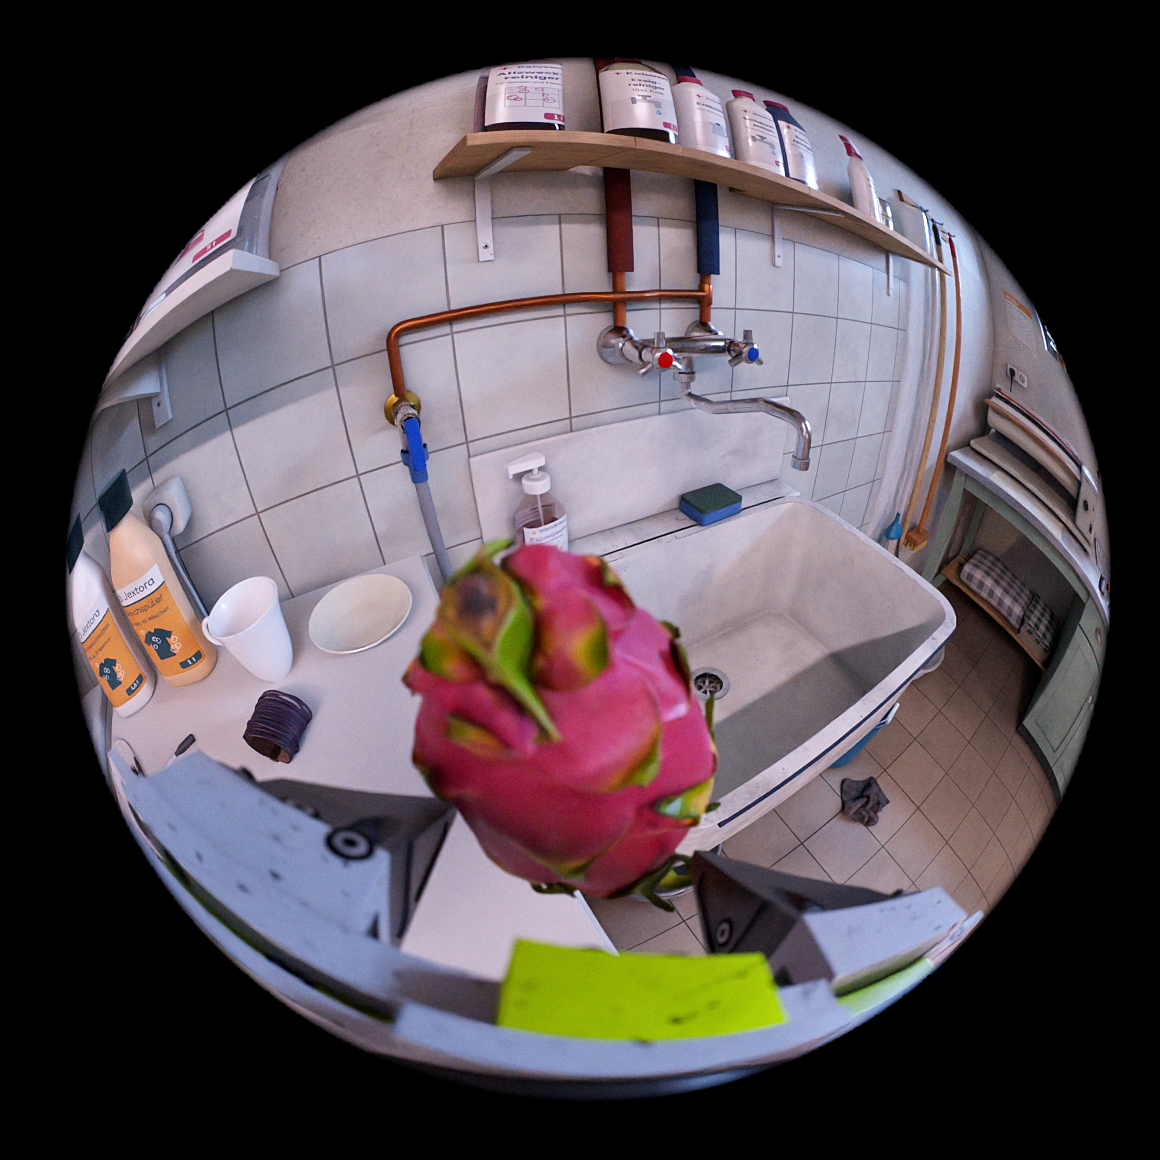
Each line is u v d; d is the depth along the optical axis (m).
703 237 0.534
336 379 0.471
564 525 0.673
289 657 0.418
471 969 0.220
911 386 1.010
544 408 0.627
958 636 1.630
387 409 0.520
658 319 0.619
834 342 0.793
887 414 1.014
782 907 0.068
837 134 0.427
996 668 1.447
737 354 0.585
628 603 0.095
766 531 0.859
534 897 0.268
